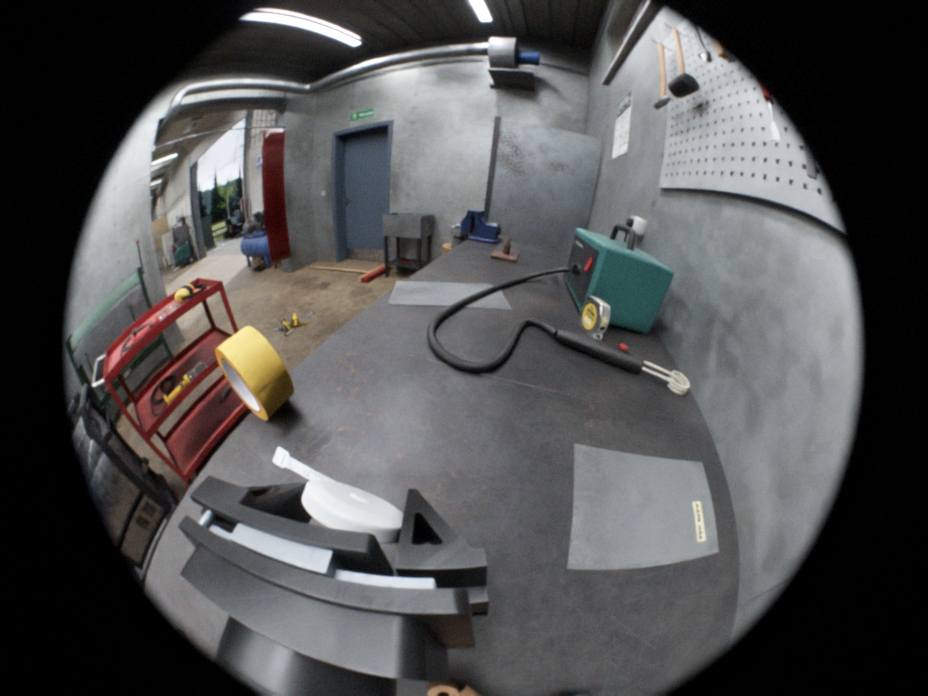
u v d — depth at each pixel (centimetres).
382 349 39.1
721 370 28.6
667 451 25.8
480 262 83.3
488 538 18.3
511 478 23.6
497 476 23.7
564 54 112.5
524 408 31.8
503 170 148.2
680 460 24.2
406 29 95.9
